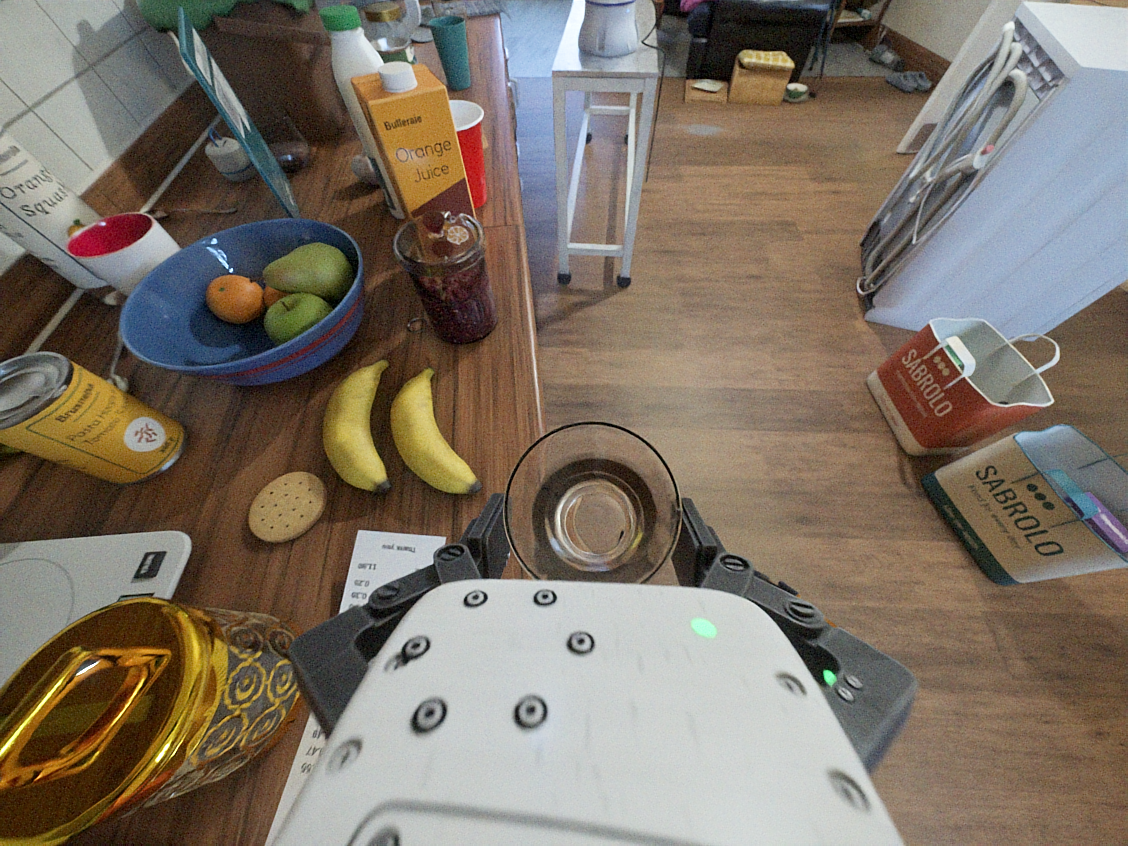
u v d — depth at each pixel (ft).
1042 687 3.306
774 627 0.306
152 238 1.362
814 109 9.324
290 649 0.340
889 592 3.712
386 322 1.570
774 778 0.196
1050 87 3.441
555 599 0.326
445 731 0.217
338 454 1.148
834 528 4.040
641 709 0.227
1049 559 3.253
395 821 0.179
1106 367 5.101
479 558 0.458
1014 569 3.526
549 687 0.241
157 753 0.593
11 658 0.910
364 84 1.190
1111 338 5.365
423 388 1.307
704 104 9.557
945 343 3.924
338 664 0.325
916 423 4.306
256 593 1.038
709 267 6.282
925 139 7.897
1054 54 3.485
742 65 9.604
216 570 1.071
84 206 1.445
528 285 1.690
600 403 4.908
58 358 1.023
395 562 1.017
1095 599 3.656
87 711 0.618
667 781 0.191
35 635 0.935
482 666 0.259
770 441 4.589
